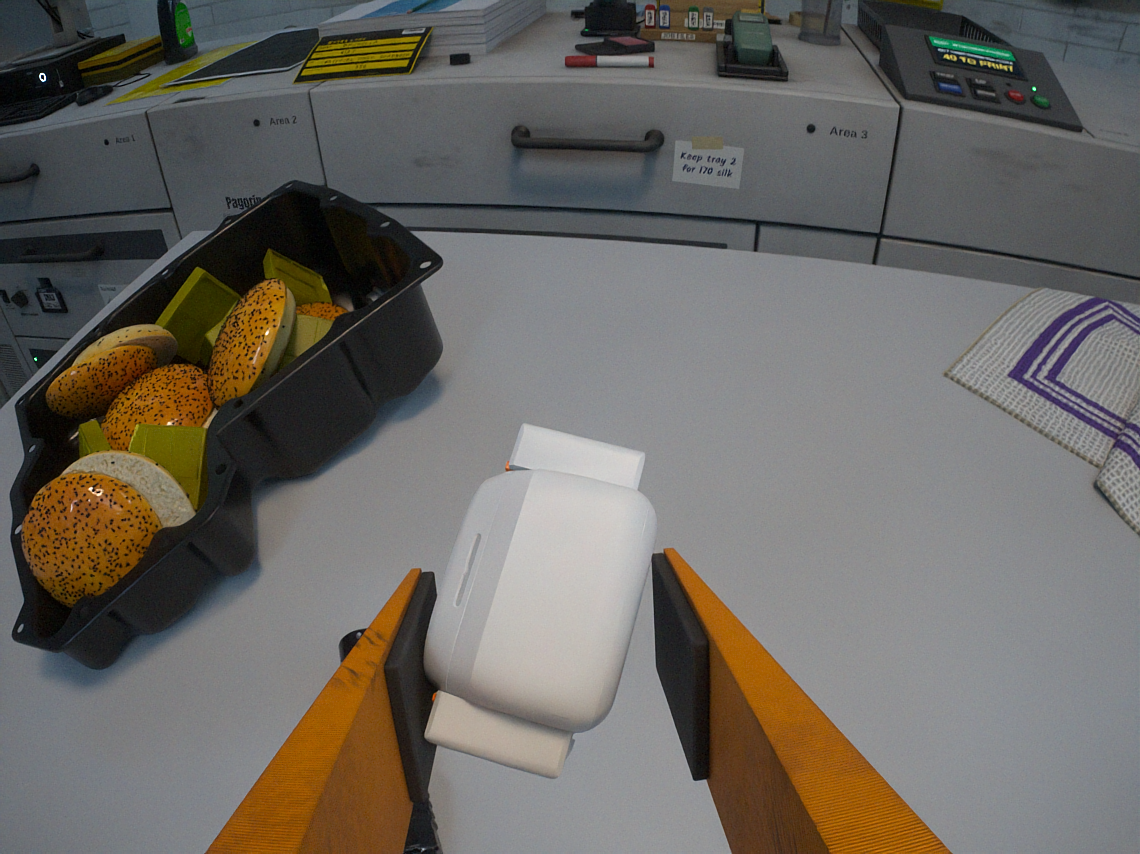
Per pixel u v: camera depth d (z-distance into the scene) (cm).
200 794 35.6
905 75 94.9
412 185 114.5
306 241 72.2
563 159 106.9
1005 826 31.8
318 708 6.8
